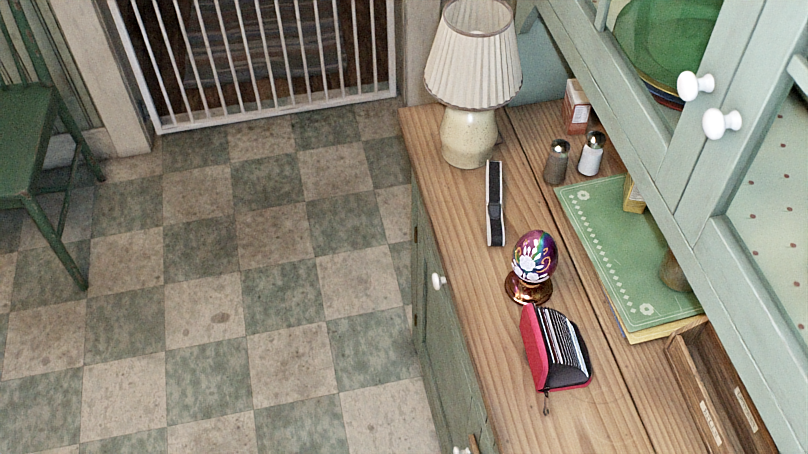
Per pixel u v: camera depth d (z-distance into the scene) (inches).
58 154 95.02
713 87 25.62
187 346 79.92
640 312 42.07
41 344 80.18
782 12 21.30
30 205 72.57
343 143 99.04
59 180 95.50
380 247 88.07
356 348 79.58
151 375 77.75
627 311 42.13
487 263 45.11
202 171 96.15
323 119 102.01
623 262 44.29
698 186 27.87
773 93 22.64
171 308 82.99
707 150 26.79
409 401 75.65
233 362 78.66
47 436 73.49
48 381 77.35
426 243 57.60
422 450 72.37
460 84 43.02
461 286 44.08
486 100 43.46
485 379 40.25
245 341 80.25
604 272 43.85
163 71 109.01
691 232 29.01
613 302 42.56
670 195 30.20
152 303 83.43
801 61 21.17
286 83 106.87
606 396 39.51
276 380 77.29
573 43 37.61
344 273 85.77
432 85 44.61
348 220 90.71
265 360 78.78
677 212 29.86
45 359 79.01
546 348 38.53
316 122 101.65
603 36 34.36
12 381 77.36
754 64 23.10
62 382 77.28
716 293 28.01
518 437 38.14
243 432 73.70
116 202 92.99
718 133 24.22
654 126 30.58
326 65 108.67
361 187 94.07
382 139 99.43
